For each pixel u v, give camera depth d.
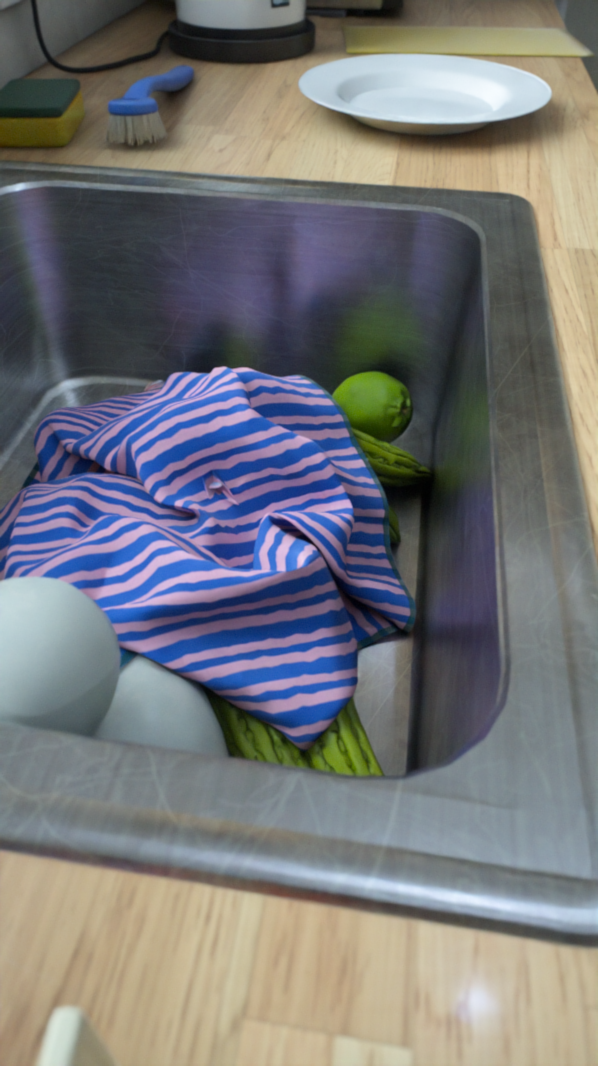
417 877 0.209
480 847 0.217
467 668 0.325
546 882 0.209
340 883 0.208
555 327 0.439
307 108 0.752
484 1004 0.191
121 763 0.235
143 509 0.464
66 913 0.205
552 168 0.632
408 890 0.207
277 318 0.639
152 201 0.593
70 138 0.670
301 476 0.471
